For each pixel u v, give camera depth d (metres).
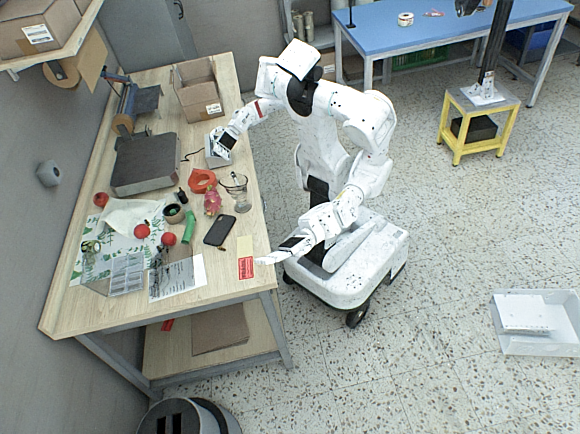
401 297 2.115
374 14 2.916
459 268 2.192
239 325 1.907
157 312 1.287
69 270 1.446
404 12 2.864
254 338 1.862
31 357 1.173
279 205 2.748
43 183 1.439
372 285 1.861
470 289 2.092
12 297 1.151
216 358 1.818
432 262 2.244
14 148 1.320
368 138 1.134
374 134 1.144
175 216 1.520
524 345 1.746
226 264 1.373
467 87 2.615
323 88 1.171
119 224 1.552
